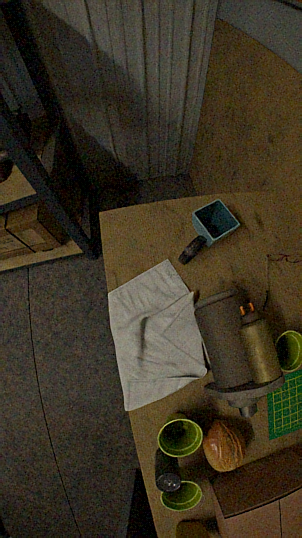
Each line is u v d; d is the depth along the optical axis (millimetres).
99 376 1284
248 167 796
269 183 684
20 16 392
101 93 884
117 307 525
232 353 380
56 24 500
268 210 590
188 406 452
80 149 1254
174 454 350
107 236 582
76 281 1469
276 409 428
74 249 1362
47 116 899
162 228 582
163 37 637
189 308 498
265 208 592
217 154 1057
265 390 304
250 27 415
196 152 1371
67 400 1238
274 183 654
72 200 1474
